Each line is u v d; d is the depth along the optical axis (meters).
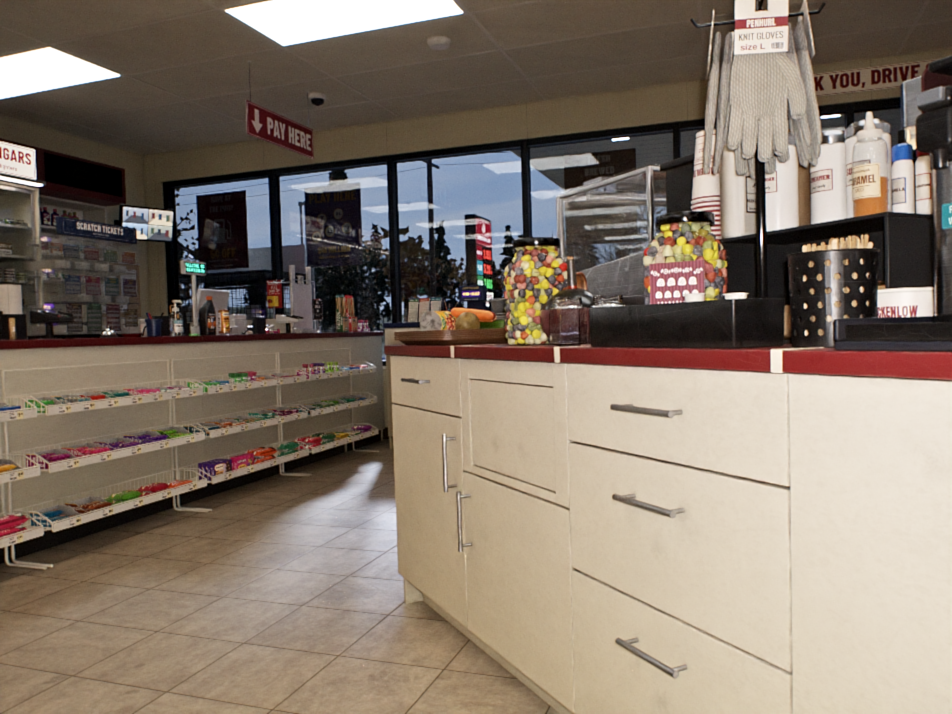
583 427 1.487
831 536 0.976
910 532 0.877
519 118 5.992
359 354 6.012
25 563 3.073
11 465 2.928
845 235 1.561
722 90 1.331
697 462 1.198
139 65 4.883
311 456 5.375
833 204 1.515
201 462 4.051
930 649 0.860
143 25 4.258
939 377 0.819
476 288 5.844
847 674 0.962
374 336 6.262
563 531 1.570
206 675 2.023
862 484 0.932
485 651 2.120
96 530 3.577
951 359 0.807
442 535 2.160
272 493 4.371
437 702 1.840
